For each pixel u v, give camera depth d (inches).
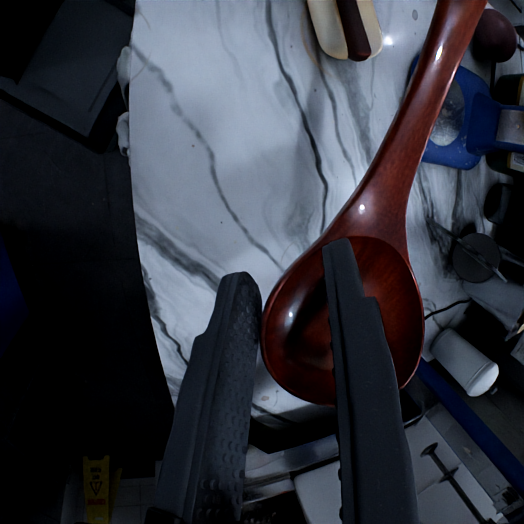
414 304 4.63
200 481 2.06
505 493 7.23
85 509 57.14
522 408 17.36
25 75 17.94
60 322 43.26
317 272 5.11
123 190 37.83
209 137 8.33
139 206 8.57
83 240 38.70
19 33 13.70
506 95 10.37
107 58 21.12
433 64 2.48
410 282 4.55
